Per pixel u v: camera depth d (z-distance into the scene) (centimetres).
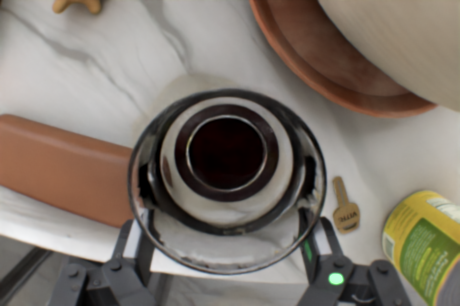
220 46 23.0
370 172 24.9
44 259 79.0
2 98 23.3
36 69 23.0
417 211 22.6
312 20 22.2
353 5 9.8
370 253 26.2
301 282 26.6
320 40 22.4
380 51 10.9
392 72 11.7
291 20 22.2
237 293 126.8
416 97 22.5
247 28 22.8
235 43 23.0
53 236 25.6
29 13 22.1
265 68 23.4
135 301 10.1
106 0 22.2
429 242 19.1
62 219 25.3
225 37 22.9
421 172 25.0
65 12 22.3
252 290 126.8
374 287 11.1
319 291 10.5
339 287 11.2
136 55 23.0
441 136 24.4
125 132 24.0
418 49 8.8
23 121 21.4
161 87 23.5
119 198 21.2
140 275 13.5
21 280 63.9
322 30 22.3
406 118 24.1
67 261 107.6
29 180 20.9
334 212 25.2
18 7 21.9
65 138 21.0
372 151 24.6
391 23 8.9
